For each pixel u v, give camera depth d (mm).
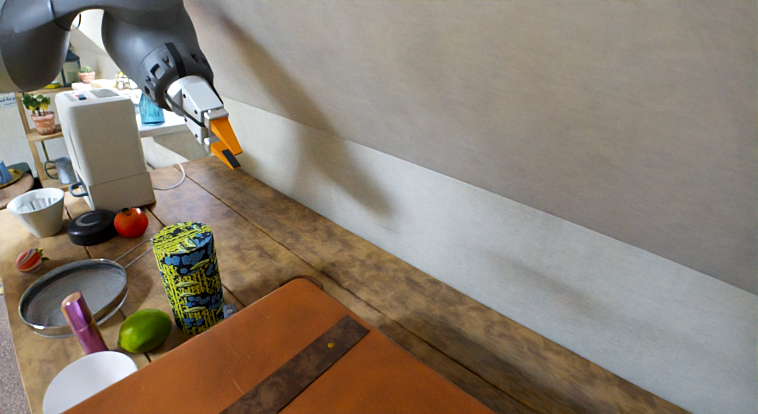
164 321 414
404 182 608
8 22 315
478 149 421
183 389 239
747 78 168
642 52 199
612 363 465
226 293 528
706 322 370
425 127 449
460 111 373
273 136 823
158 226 668
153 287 516
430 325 520
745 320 341
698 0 154
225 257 609
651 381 434
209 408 229
